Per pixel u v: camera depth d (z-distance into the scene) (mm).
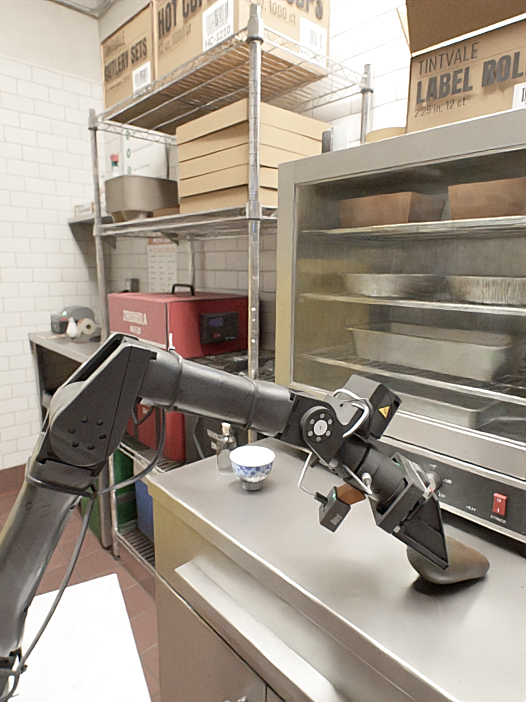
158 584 914
